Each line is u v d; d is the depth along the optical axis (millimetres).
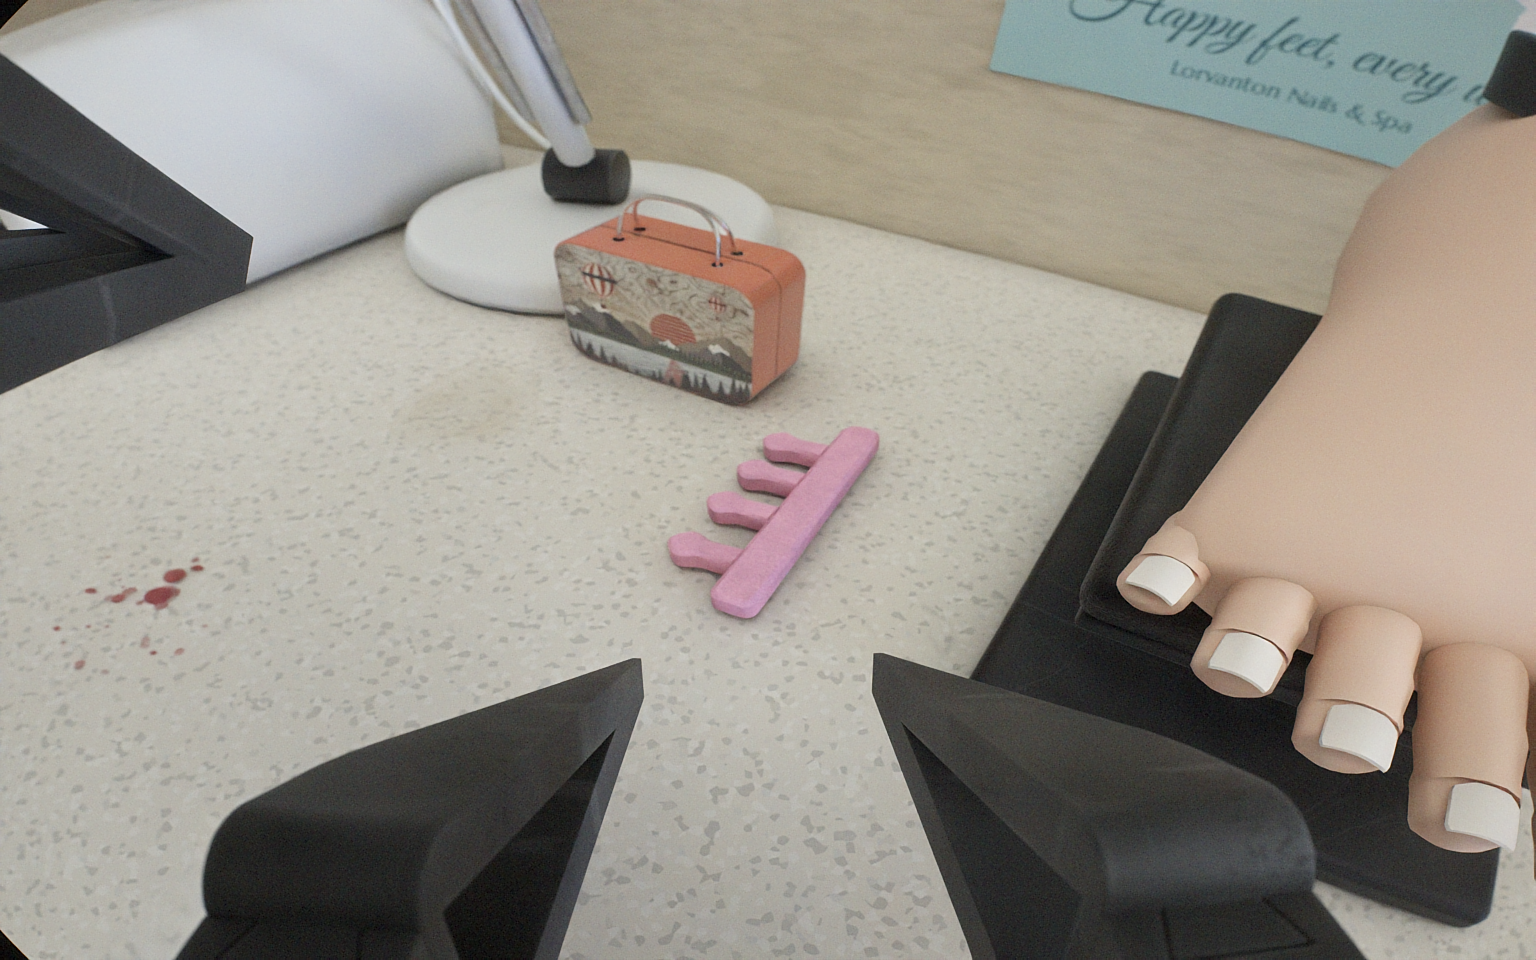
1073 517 236
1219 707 185
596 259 267
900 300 359
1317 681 117
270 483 248
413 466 258
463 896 93
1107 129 330
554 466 260
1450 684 114
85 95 264
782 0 357
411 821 66
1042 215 373
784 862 164
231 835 63
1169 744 83
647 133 454
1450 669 116
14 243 94
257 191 324
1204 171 322
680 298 262
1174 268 359
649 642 208
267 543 228
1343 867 154
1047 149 349
